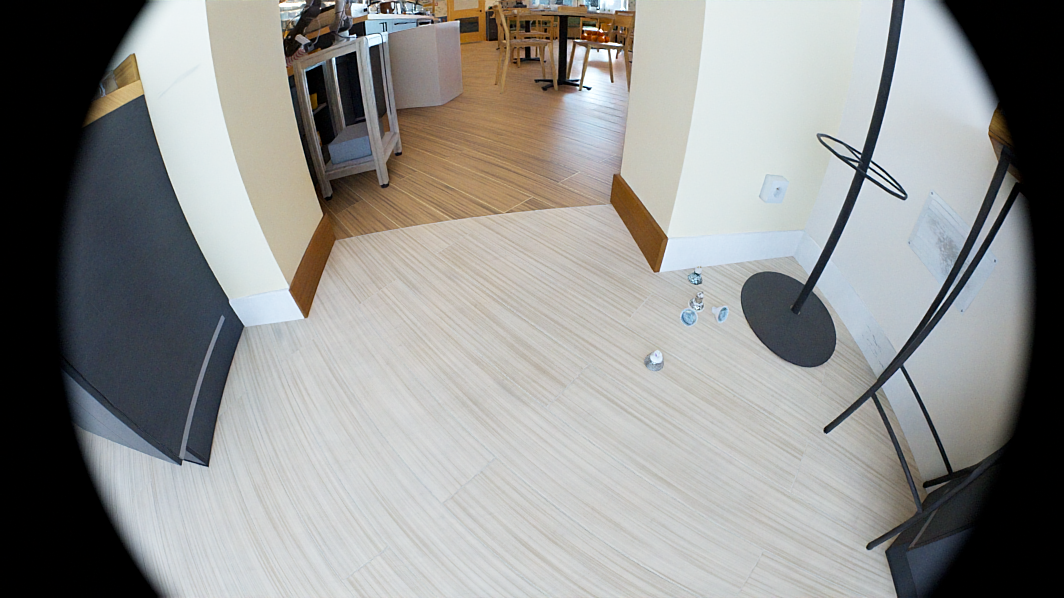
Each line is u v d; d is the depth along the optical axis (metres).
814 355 0.790
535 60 4.076
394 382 0.767
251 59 0.481
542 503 0.586
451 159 1.624
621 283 1.012
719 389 0.757
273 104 0.654
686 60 0.661
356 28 1.541
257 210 0.648
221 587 0.268
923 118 0.388
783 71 0.624
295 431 0.638
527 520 0.560
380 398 0.733
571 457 0.657
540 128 1.934
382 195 1.391
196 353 0.569
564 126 1.968
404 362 0.809
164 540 0.262
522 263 1.068
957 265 0.284
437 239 1.154
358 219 1.263
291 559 0.407
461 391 0.761
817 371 0.766
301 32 0.857
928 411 0.467
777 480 0.570
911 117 0.433
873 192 0.683
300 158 0.878
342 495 0.552
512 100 2.440
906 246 0.581
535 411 0.732
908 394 0.561
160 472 0.400
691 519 0.542
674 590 0.433
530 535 0.538
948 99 0.272
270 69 0.587
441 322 0.902
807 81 0.640
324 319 0.894
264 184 0.674
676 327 0.896
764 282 1.004
